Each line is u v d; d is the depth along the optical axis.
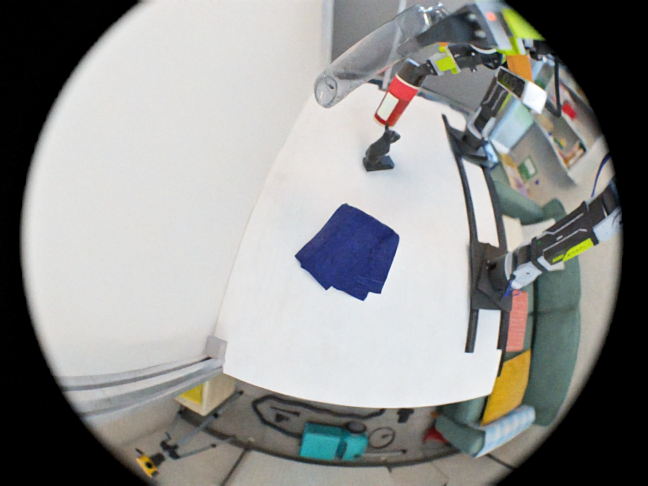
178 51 0.104
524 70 0.053
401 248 0.438
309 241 0.423
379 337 0.367
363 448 0.674
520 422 0.300
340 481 0.483
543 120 0.632
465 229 0.459
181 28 0.081
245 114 0.308
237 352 0.349
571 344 0.297
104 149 0.083
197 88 0.169
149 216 0.168
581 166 0.353
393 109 0.380
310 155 0.536
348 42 0.857
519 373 0.485
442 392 0.308
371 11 0.579
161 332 0.198
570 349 0.288
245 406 0.919
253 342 0.359
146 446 0.284
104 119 0.068
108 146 0.086
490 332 0.353
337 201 0.480
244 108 0.296
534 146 0.942
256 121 0.358
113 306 0.118
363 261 0.401
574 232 0.121
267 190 0.490
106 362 0.088
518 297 0.755
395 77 0.310
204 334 0.320
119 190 0.117
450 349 0.348
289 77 0.425
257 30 0.202
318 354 0.354
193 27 0.094
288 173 0.511
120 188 0.117
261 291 0.399
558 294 0.545
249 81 0.271
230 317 0.376
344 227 0.414
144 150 0.134
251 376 0.331
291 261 0.424
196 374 0.229
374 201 0.482
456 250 0.437
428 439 0.776
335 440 0.703
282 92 0.423
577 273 0.419
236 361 0.341
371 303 0.393
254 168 0.420
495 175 1.276
